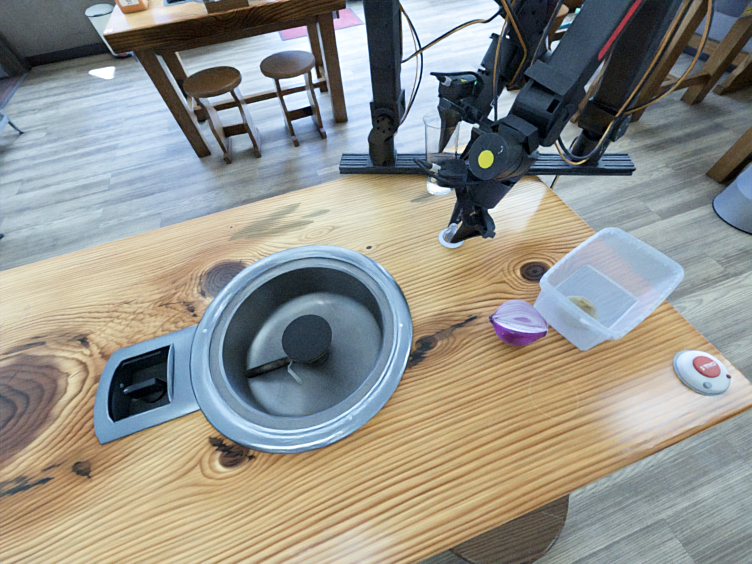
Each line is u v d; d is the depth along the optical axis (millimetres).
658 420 426
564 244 605
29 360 539
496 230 636
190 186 1945
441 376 479
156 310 580
